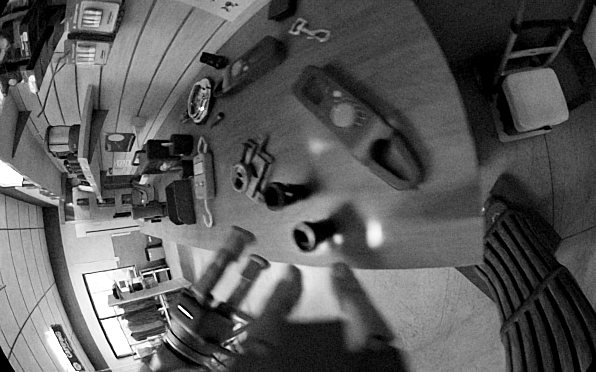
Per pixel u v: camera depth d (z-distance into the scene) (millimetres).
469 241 197
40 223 1847
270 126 399
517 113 471
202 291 184
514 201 593
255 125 427
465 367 706
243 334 104
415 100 234
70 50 180
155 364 128
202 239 626
